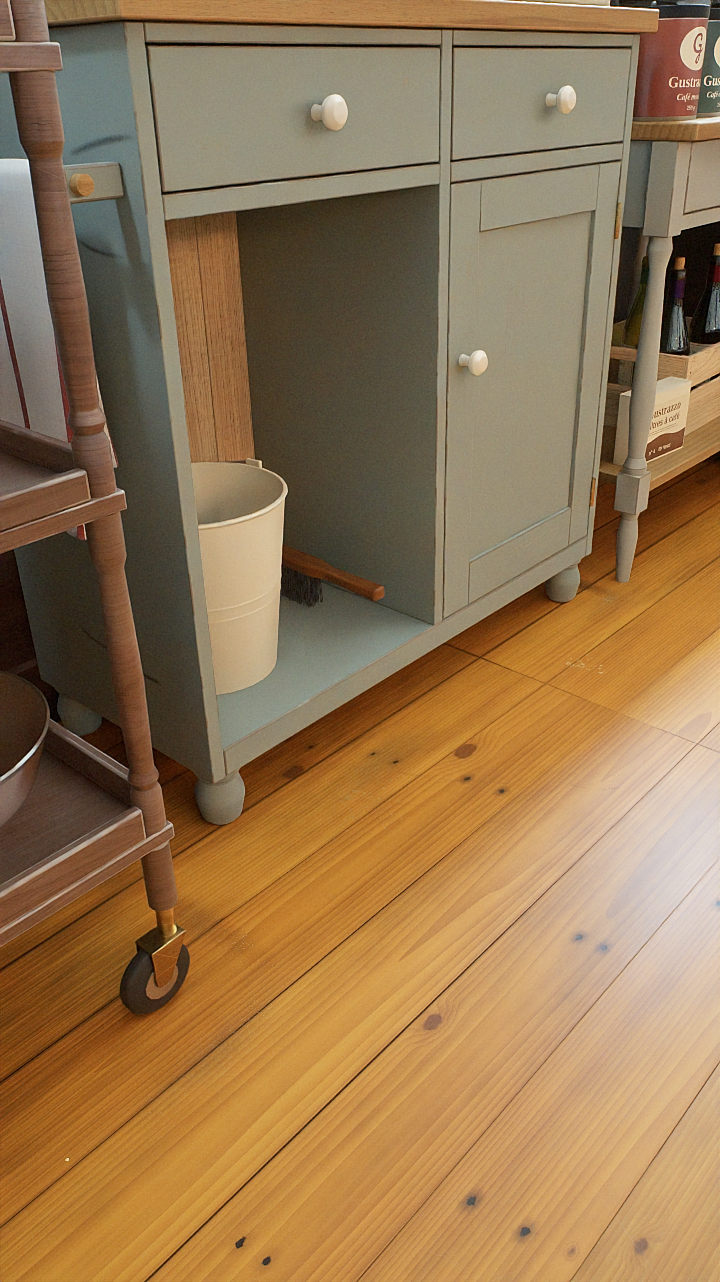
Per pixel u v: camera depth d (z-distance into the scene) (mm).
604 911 1128
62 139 658
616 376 2250
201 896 1163
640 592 1819
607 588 1836
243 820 1281
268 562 1256
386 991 1036
